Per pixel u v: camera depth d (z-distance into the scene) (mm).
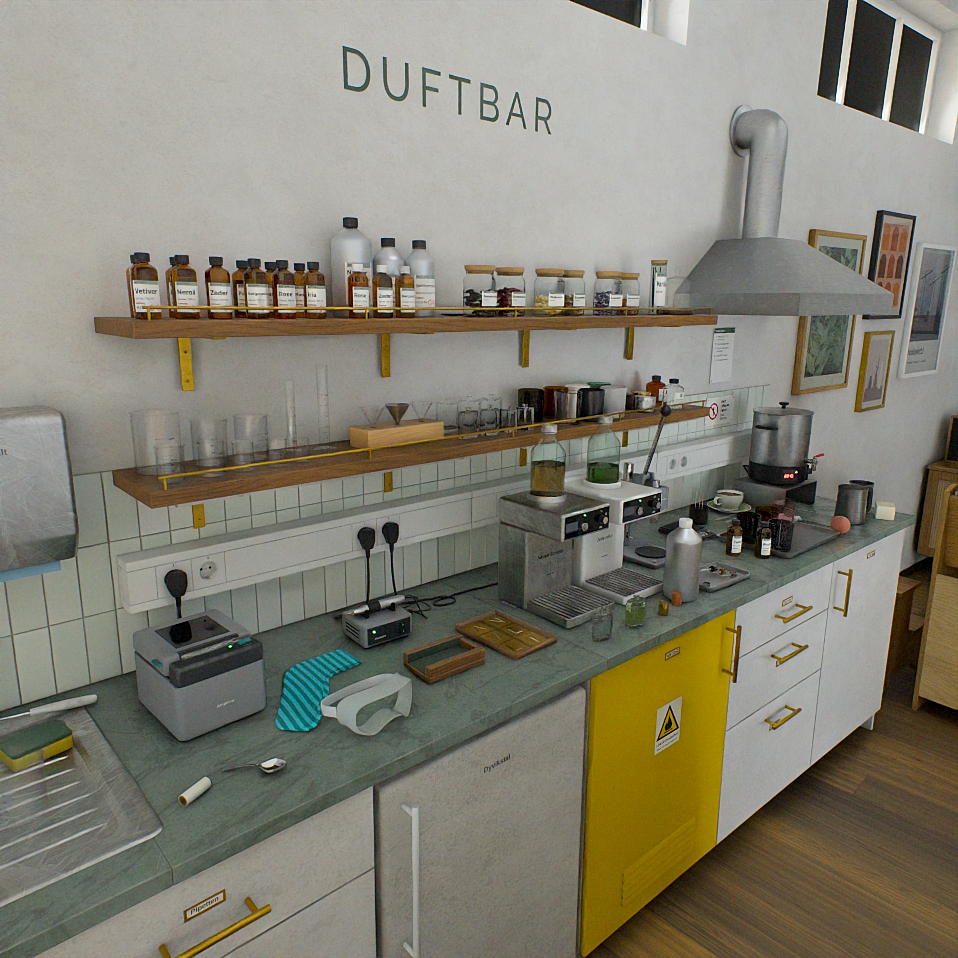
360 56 1688
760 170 2618
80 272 1400
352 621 1713
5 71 1279
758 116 2606
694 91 2492
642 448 2647
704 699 2051
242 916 1179
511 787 1572
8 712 1438
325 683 1535
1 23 1266
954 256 4199
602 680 1715
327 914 1293
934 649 3117
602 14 2156
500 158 2004
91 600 1507
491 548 2234
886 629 2909
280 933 1234
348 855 1301
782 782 2504
